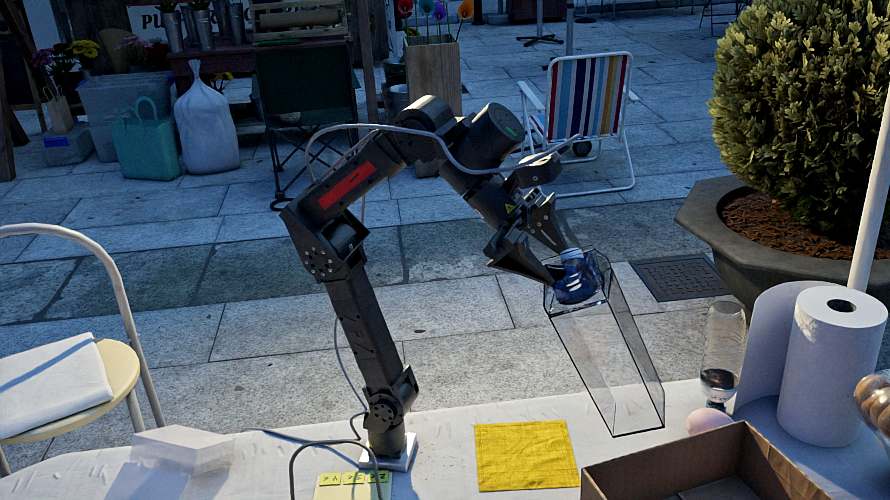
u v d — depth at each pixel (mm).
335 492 1156
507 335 2916
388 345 1137
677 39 7792
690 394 1330
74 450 2441
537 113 5628
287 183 4563
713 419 1183
